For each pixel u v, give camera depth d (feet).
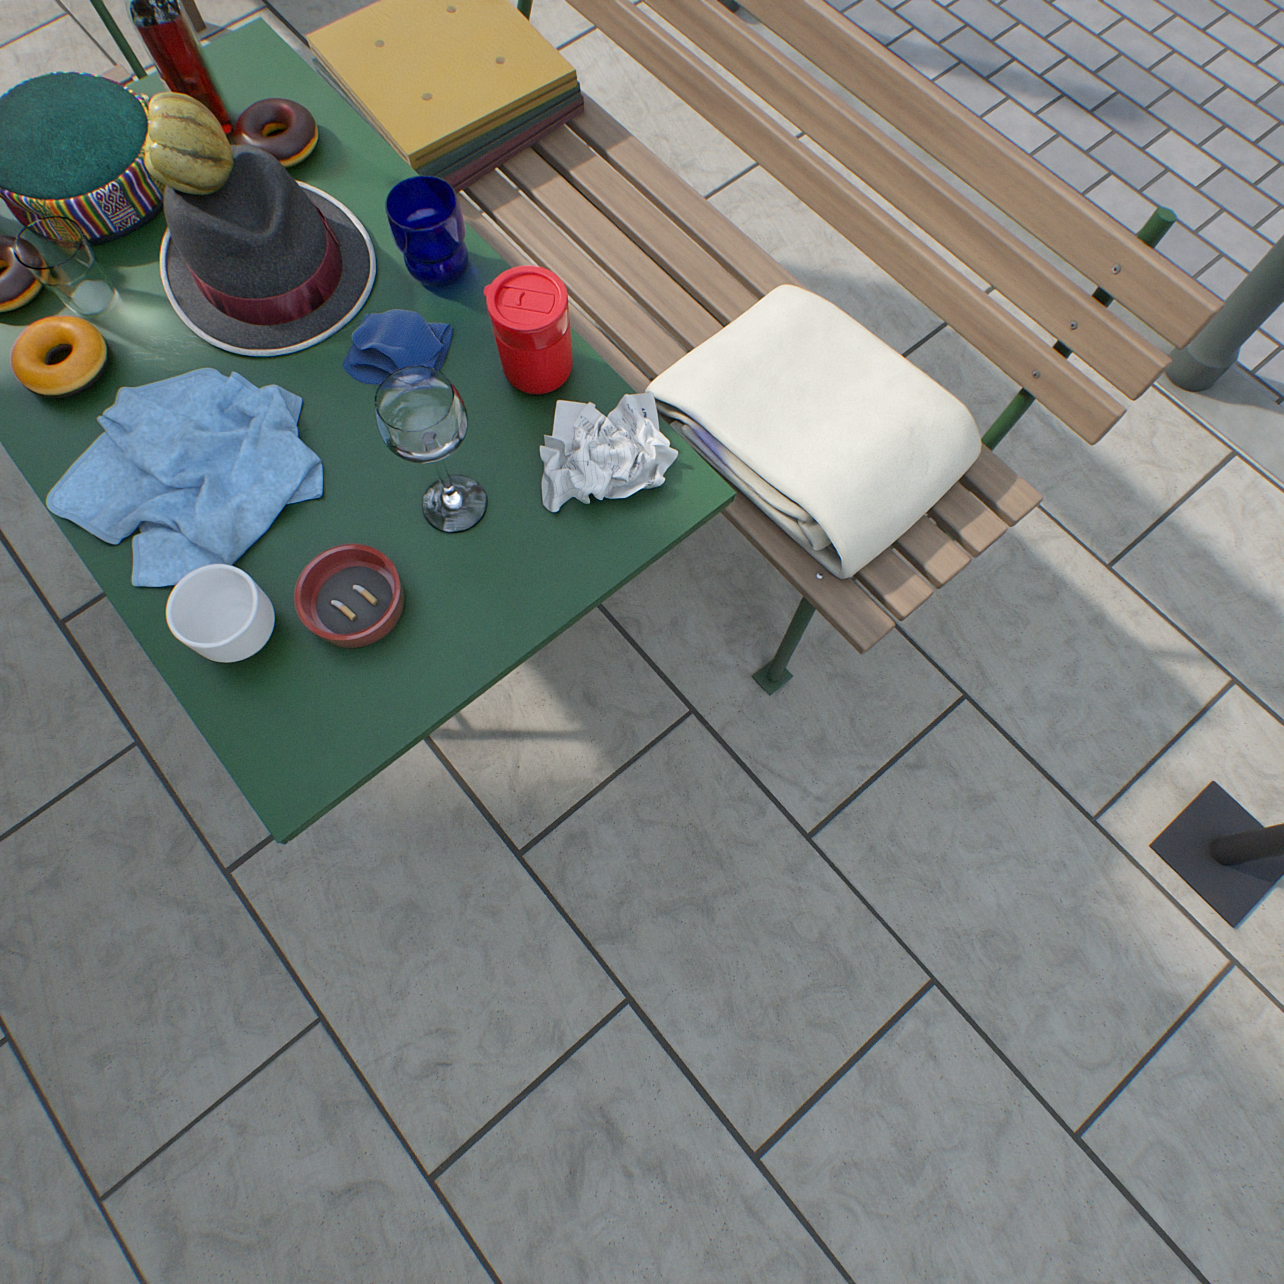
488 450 3.310
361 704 2.970
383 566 3.092
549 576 3.132
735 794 5.204
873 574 4.062
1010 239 3.711
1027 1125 4.611
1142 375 3.570
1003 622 5.576
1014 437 6.044
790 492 3.849
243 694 2.982
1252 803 5.183
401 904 4.994
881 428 3.927
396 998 4.824
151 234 3.668
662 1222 4.462
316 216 3.426
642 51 4.654
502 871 5.055
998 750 5.297
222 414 3.343
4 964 4.884
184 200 3.224
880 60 3.709
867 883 5.031
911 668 5.473
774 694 5.418
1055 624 5.571
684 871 5.053
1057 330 3.740
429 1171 4.539
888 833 5.127
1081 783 5.225
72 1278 4.379
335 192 3.746
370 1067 4.706
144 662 5.493
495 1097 4.655
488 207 4.822
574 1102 4.651
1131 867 5.059
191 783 5.231
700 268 4.672
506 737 5.328
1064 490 5.902
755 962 4.885
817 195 4.297
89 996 4.827
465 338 3.487
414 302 3.547
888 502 3.909
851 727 5.345
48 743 5.315
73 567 5.713
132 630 3.061
